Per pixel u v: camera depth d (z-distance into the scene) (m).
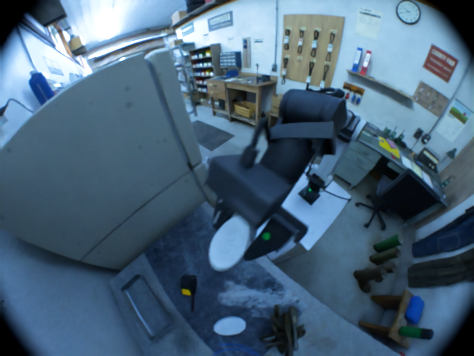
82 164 0.192
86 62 2.635
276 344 0.214
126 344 0.198
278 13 1.087
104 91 0.162
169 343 0.240
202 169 0.500
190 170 0.487
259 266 0.399
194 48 2.536
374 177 1.611
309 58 1.335
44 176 0.128
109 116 0.196
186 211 0.565
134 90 0.205
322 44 1.080
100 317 0.209
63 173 0.163
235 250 0.182
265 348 0.231
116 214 0.315
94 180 0.229
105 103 0.176
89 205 0.239
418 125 0.751
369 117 1.250
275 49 1.547
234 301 0.334
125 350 0.175
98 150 0.210
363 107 1.243
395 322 0.314
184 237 0.478
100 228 0.287
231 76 2.278
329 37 0.956
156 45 4.340
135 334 0.241
